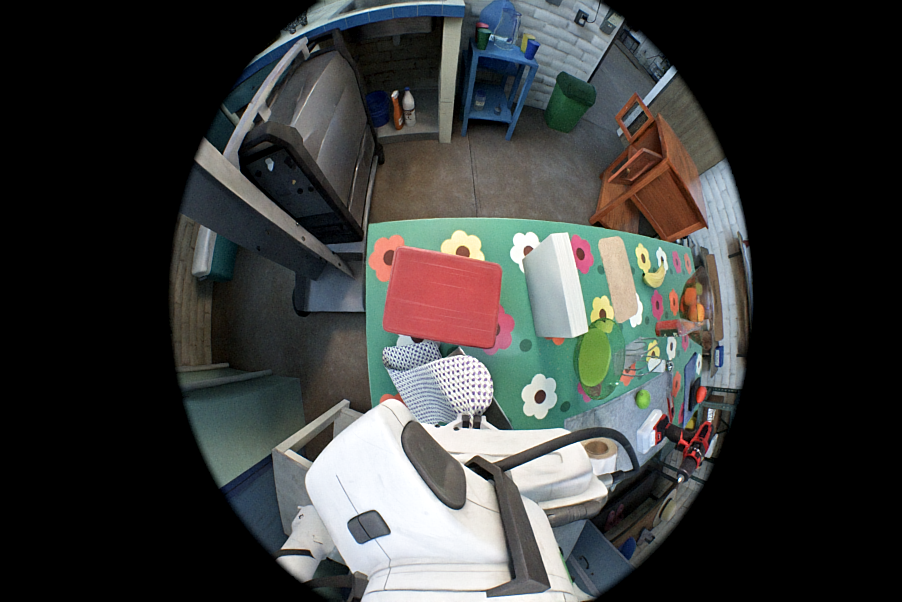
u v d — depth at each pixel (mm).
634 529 632
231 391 499
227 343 897
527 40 664
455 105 1350
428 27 552
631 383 412
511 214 1257
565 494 93
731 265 662
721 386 707
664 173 644
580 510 79
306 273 837
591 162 1447
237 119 503
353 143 742
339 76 487
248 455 434
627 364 412
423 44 893
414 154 1242
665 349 444
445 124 1120
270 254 564
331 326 1045
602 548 593
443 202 1214
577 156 1429
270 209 366
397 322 304
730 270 677
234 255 967
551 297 319
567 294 281
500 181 1283
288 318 1010
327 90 452
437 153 1261
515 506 52
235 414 434
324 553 266
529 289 397
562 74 1001
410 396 328
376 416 57
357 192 874
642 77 2580
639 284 454
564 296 282
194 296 693
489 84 1230
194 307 690
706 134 547
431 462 59
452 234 404
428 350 356
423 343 360
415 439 61
